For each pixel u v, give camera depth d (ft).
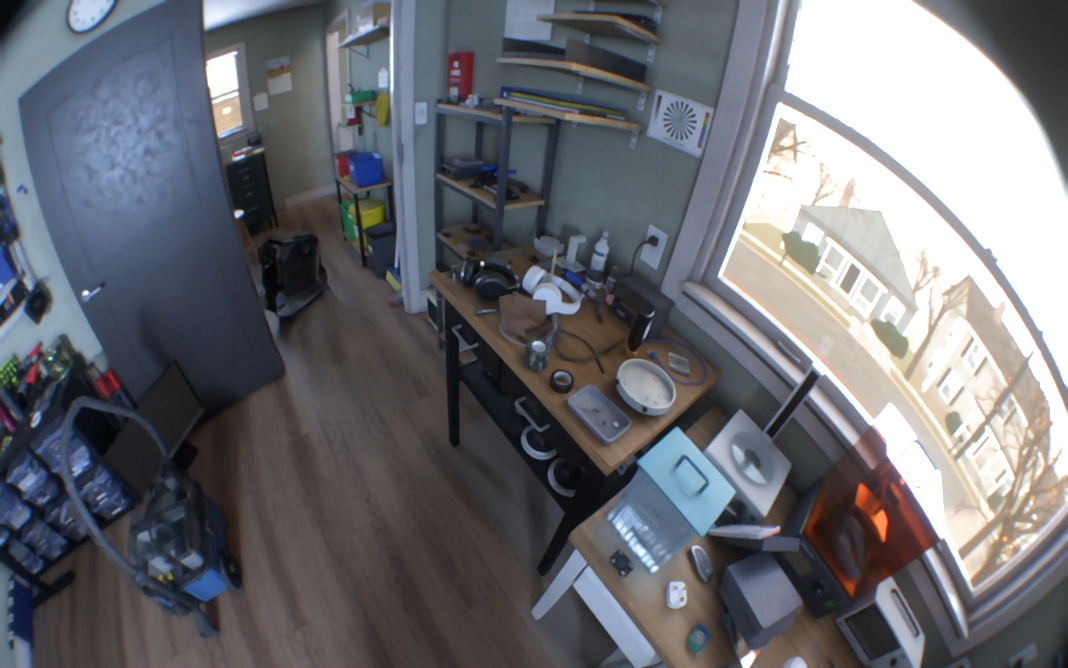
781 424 2.391
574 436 2.500
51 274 1.967
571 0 2.214
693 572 2.156
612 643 4.007
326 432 5.579
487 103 3.194
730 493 1.759
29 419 2.033
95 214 2.099
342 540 4.546
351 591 4.149
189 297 4.031
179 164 2.758
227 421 5.494
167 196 2.894
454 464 5.448
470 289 3.375
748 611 1.704
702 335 3.098
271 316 7.386
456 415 5.105
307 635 3.709
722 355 2.980
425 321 7.477
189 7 1.297
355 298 7.890
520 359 2.817
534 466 3.852
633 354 2.925
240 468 4.977
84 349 3.037
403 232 6.234
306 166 11.200
